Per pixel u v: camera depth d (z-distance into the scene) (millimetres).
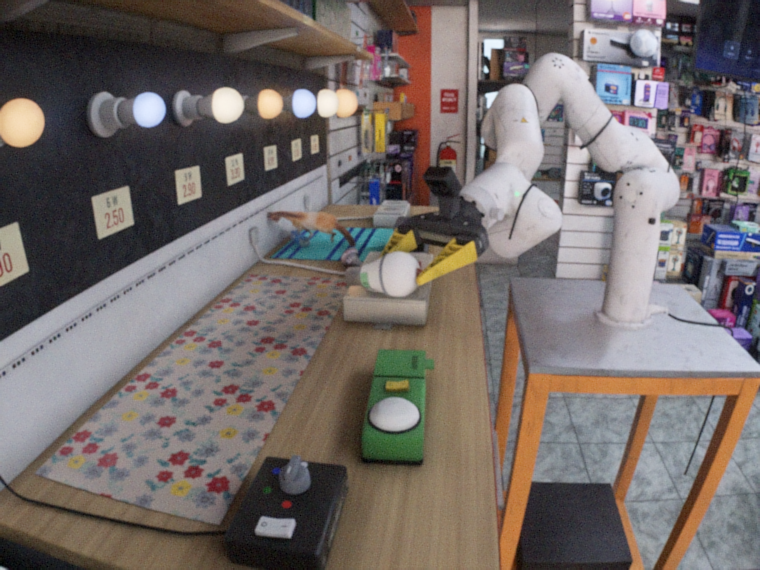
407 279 600
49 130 491
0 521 383
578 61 2388
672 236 2362
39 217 490
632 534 1194
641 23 2168
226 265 1022
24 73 437
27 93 447
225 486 472
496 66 3857
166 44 746
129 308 686
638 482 1562
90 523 402
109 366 637
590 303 1019
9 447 439
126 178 657
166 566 368
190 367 704
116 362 654
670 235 2345
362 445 510
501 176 735
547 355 809
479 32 4736
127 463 492
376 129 2287
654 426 1865
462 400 632
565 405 2060
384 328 836
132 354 694
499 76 3882
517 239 763
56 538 376
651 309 907
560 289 1100
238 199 1057
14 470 443
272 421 585
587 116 875
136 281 699
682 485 1514
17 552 405
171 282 805
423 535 419
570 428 1901
